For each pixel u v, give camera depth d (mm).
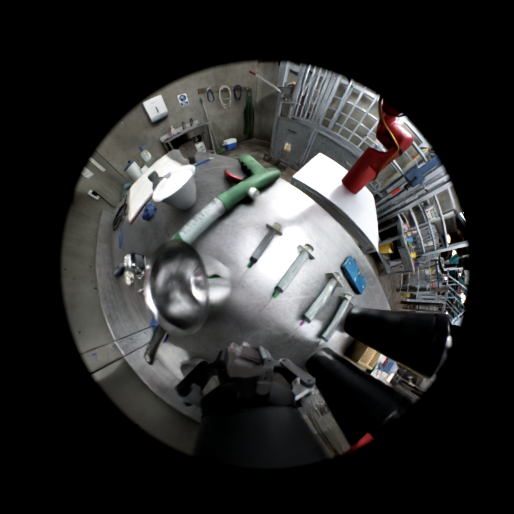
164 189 91
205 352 134
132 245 141
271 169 162
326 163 281
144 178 161
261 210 180
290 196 192
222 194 140
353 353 132
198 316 110
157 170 170
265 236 173
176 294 111
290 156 1161
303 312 161
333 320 152
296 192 196
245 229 172
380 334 71
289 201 190
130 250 138
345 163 711
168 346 123
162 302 77
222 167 194
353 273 165
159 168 172
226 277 125
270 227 166
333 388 56
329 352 130
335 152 663
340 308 156
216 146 1234
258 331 151
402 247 576
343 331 162
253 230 173
